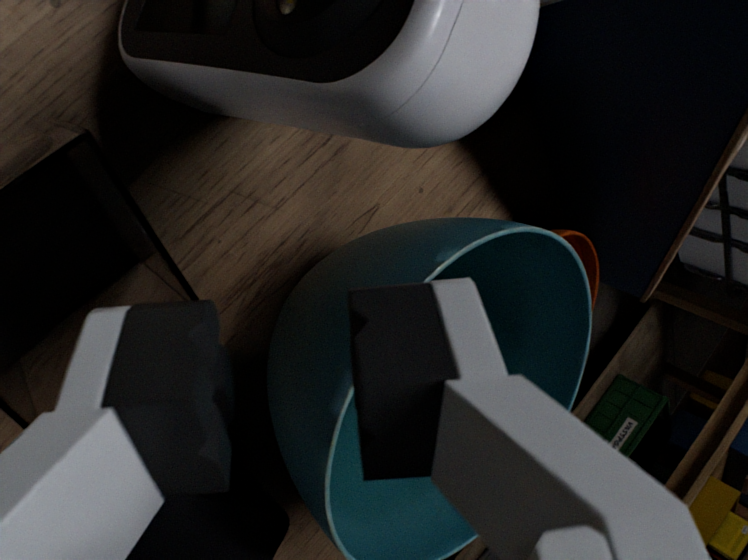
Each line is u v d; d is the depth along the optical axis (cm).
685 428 365.9
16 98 19.5
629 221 39.5
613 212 40.1
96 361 5.7
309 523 41.5
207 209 26.7
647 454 233.9
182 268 27.2
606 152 35.7
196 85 17.2
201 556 28.6
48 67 19.7
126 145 23.0
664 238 38.1
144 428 5.6
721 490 165.0
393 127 13.8
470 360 5.6
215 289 28.8
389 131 14.0
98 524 5.5
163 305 6.3
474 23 12.4
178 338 5.9
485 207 38.9
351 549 26.5
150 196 24.7
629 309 253.4
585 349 31.0
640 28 26.2
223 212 27.3
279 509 31.6
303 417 22.3
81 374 5.5
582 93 32.9
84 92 21.0
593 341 242.3
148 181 24.3
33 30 18.8
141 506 6.1
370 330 5.9
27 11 18.4
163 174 24.6
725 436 171.9
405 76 12.3
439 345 5.7
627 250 42.4
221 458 6.4
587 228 44.1
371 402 5.6
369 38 12.4
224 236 27.9
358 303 6.2
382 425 5.9
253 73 14.6
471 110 13.8
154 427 5.6
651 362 245.5
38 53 19.3
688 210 34.2
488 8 12.4
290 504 39.3
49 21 19.0
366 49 12.5
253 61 14.7
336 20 12.7
